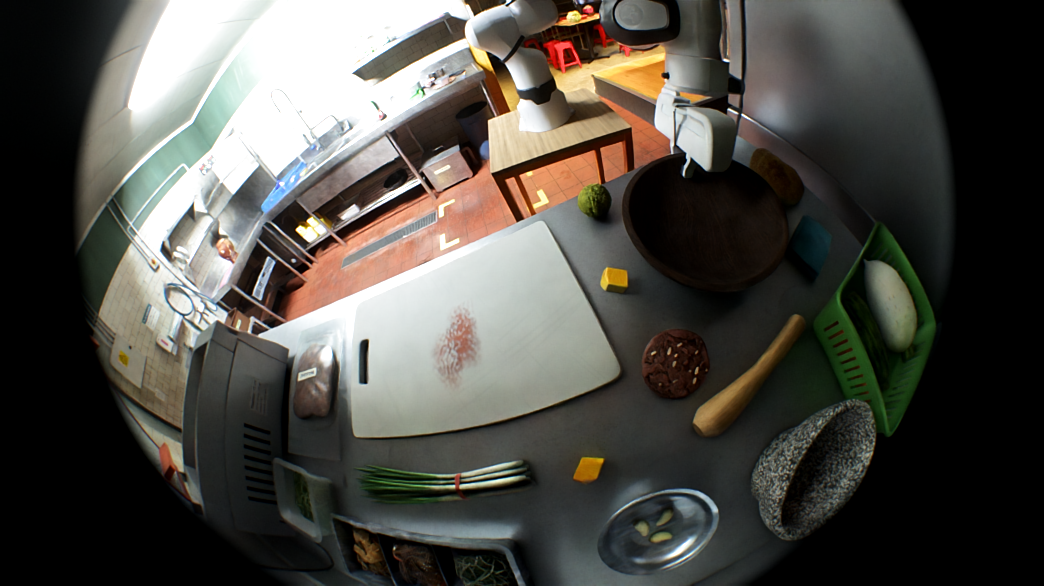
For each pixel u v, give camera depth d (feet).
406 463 0.748
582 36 18.105
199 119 4.128
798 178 0.849
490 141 2.667
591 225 1.386
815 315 0.535
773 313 0.675
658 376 0.741
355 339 1.306
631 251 1.188
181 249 2.925
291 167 7.158
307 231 7.213
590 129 2.190
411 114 5.601
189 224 3.742
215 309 3.986
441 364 1.056
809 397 0.343
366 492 0.613
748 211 0.936
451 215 6.747
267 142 6.262
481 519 0.508
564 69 11.689
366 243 7.400
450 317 1.228
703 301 0.879
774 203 0.786
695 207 1.152
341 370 1.218
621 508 0.430
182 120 3.174
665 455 0.532
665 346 0.807
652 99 5.866
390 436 0.827
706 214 1.102
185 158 3.705
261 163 6.406
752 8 0.789
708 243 1.002
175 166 3.200
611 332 0.964
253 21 3.241
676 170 1.211
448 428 0.822
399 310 1.364
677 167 1.207
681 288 0.963
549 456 0.680
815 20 0.395
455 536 0.439
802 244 0.708
